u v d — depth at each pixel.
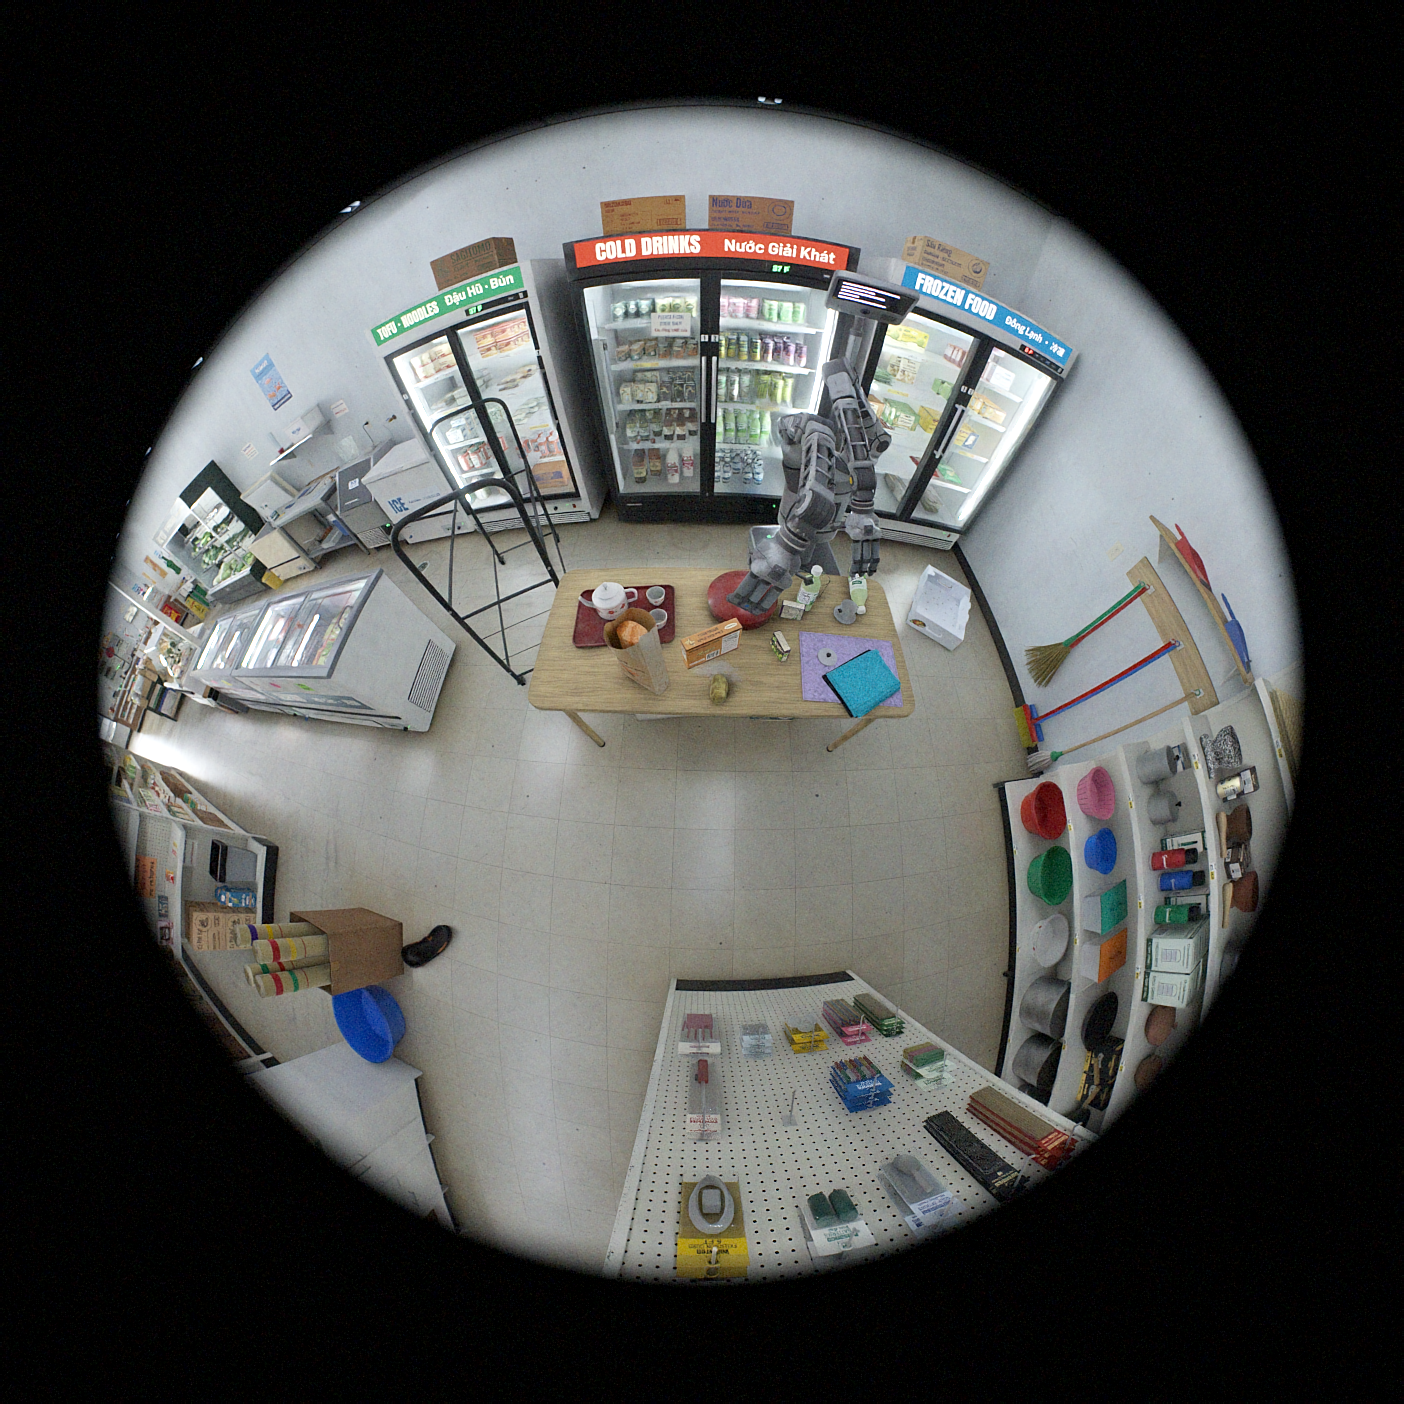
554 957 1.324
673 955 1.358
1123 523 0.899
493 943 1.326
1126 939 0.642
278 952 0.521
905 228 0.712
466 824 1.589
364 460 1.837
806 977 1.276
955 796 1.662
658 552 2.410
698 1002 1.077
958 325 0.885
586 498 2.264
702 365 1.339
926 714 1.882
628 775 1.736
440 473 1.868
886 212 0.646
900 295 0.562
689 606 1.278
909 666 2.023
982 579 2.209
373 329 0.772
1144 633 0.886
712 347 1.276
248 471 1.499
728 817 1.650
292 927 0.735
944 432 1.507
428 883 1.426
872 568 1.147
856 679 1.113
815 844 1.587
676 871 1.536
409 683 1.595
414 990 1.129
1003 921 1.317
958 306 0.790
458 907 1.389
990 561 2.088
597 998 1.244
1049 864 1.293
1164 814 0.607
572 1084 0.999
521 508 1.021
